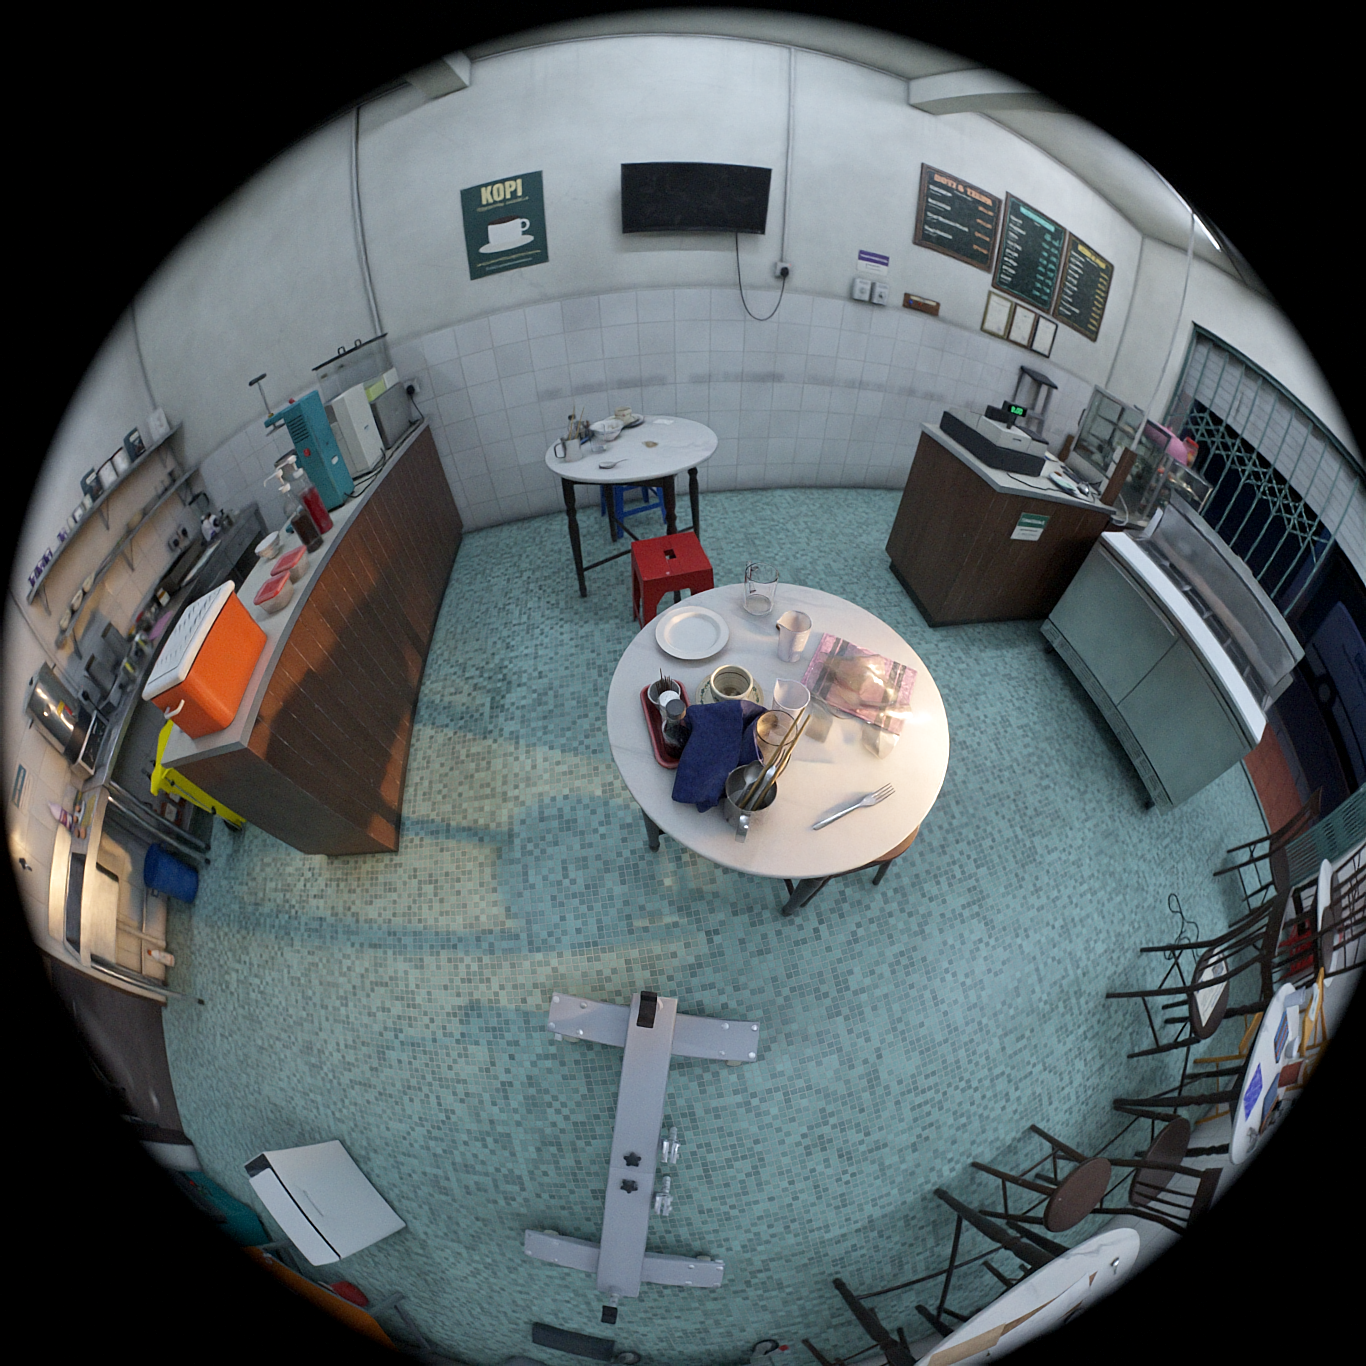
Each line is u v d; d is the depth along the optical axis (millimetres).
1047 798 1583
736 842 767
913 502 1966
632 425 1804
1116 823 1487
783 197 1160
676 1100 1029
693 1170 881
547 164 813
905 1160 847
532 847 1492
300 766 936
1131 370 1639
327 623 1131
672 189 1040
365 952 1202
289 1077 804
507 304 1483
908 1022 1146
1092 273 1119
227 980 953
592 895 1407
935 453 1676
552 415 2123
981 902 1362
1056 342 1775
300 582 1004
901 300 1712
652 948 1314
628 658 995
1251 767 1581
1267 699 854
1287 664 718
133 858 845
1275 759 1595
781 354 2036
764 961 1292
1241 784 1515
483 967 1238
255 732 757
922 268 1496
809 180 1050
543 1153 881
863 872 1453
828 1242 671
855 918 1363
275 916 1199
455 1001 1158
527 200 980
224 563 1512
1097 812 1527
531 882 1420
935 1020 1138
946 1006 1162
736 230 1302
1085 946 1200
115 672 825
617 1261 545
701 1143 941
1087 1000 1069
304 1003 1023
